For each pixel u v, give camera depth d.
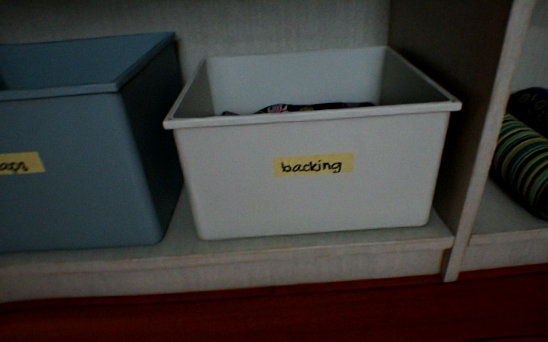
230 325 0.412
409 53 0.511
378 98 0.587
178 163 0.508
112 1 0.549
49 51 0.524
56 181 0.367
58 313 0.432
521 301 0.417
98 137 0.344
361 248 0.410
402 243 0.410
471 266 0.458
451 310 0.414
